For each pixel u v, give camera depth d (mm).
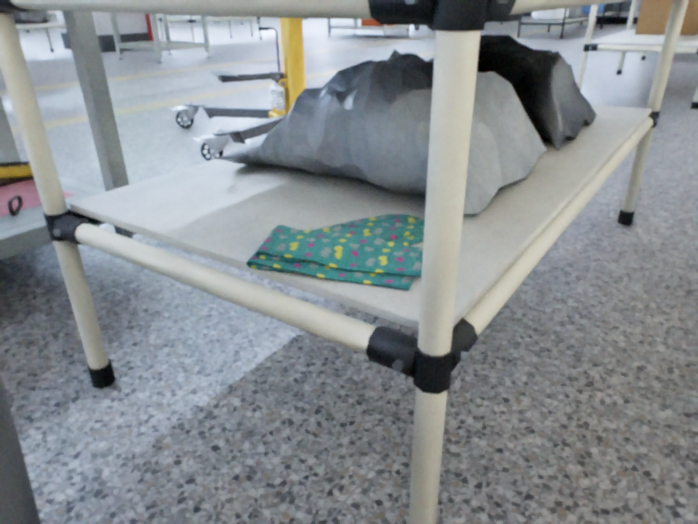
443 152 360
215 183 819
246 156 858
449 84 340
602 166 921
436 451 485
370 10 351
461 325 481
